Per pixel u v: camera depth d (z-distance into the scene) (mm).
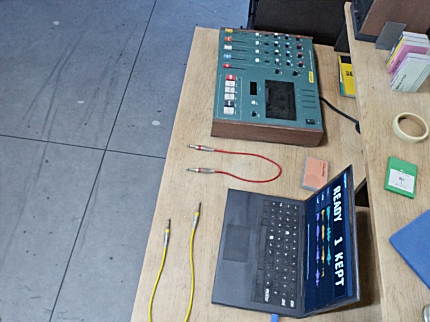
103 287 1664
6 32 2490
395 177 928
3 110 2140
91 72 2356
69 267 1698
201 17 2741
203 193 1102
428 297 781
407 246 823
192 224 1047
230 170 1153
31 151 2009
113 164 2009
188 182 1118
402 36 1085
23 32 2503
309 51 1357
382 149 985
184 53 2519
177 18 2712
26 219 1802
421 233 843
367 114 1048
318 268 910
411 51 1075
